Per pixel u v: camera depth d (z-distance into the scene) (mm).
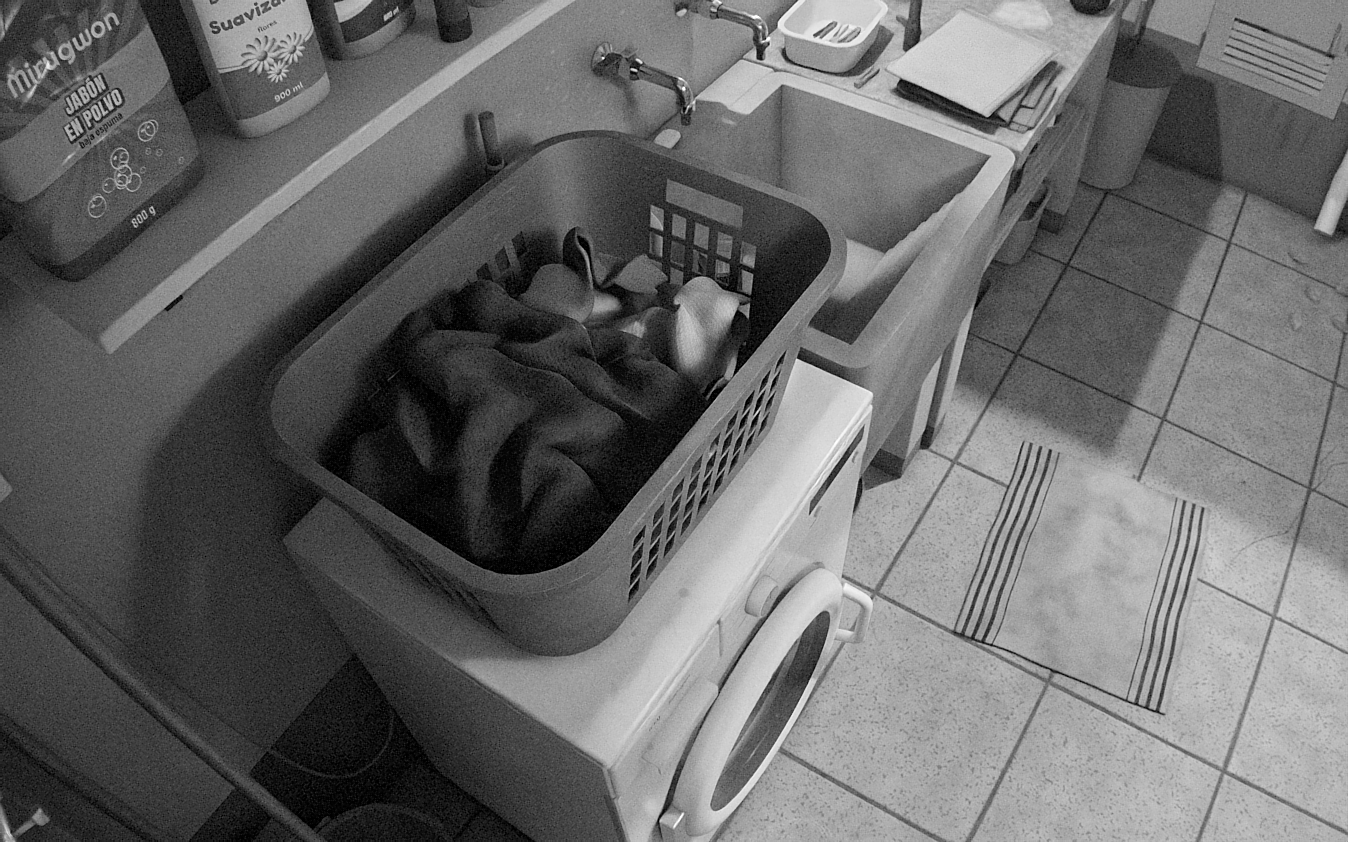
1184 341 2498
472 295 1098
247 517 1236
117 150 713
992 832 1756
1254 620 1987
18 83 612
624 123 1598
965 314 1829
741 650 1346
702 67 1726
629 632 1111
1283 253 2708
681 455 921
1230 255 2705
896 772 1841
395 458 1015
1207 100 2772
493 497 997
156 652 1179
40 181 661
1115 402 2379
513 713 1093
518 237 1491
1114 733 1859
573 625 1000
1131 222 2799
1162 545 2114
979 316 2573
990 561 2113
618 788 1088
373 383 1348
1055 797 1788
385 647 1270
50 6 611
